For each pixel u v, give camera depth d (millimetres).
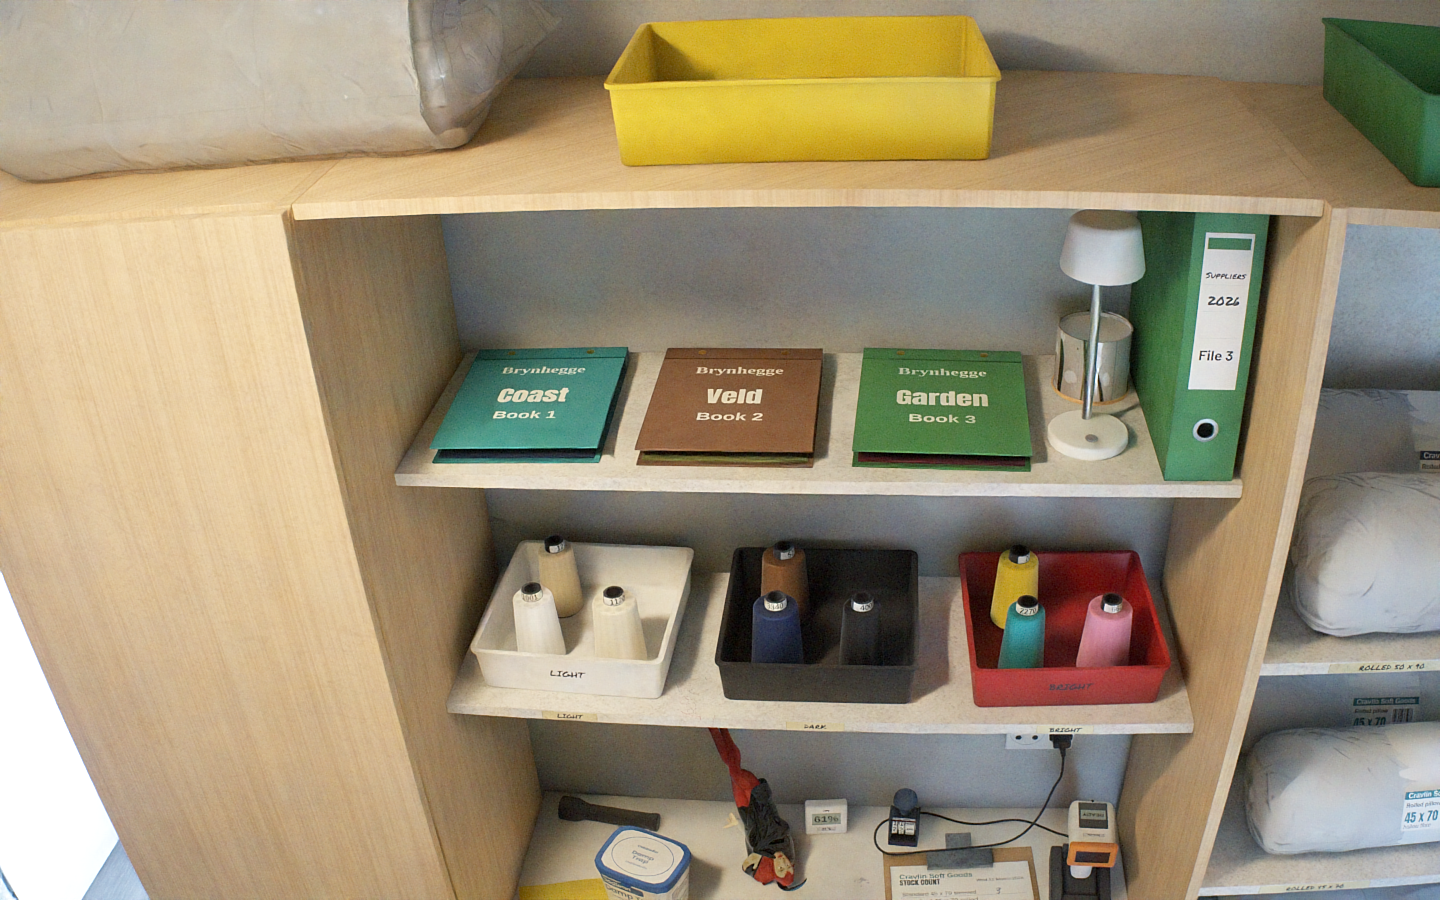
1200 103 1279
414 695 1488
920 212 1512
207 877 1662
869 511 1730
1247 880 1439
